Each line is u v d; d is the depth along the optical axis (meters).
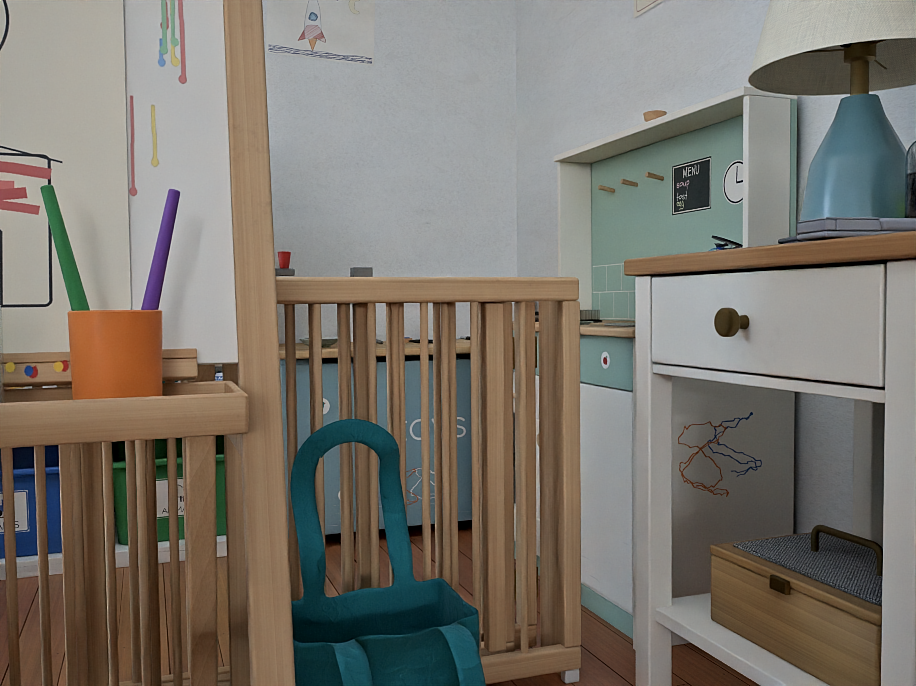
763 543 1.075
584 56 2.164
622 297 1.967
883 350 0.766
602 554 1.483
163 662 1.364
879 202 1.039
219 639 1.456
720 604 1.073
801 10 1.030
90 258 0.711
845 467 1.388
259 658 0.707
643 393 1.134
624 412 1.402
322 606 1.088
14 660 1.020
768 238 1.438
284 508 0.732
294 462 1.124
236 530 1.121
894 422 0.754
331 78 2.376
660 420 1.129
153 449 1.136
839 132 1.080
